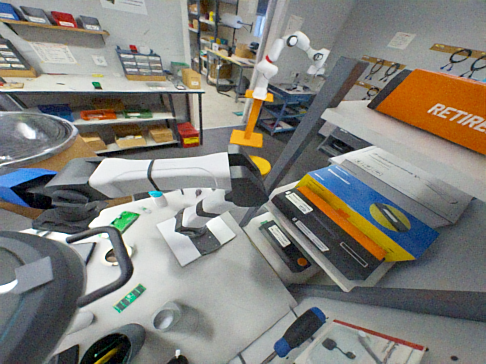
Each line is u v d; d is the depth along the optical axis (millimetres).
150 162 235
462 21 1519
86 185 211
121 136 1894
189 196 670
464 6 1483
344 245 345
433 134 207
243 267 510
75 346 334
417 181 511
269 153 2463
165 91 1491
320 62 1859
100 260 462
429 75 184
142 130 2123
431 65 1762
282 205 415
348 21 2151
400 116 217
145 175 224
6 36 1131
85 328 366
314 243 374
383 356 154
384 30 1930
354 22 2109
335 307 363
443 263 318
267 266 524
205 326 400
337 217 394
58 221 306
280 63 2248
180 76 1827
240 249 549
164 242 525
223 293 454
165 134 1931
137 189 245
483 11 1424
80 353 340
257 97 1940
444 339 188
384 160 577
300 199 421
